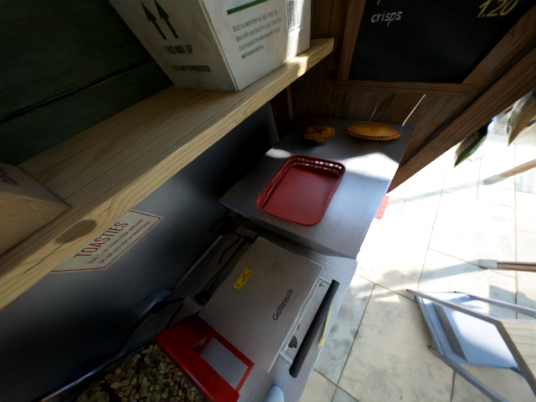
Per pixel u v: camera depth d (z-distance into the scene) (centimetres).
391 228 158.1
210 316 49.9
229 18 19.8
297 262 55.2
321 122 56.7
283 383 54.0
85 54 24.2
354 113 54.6
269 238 72.8
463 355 90.9
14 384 37.6
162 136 21.9
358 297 130.7
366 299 129.2
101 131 25.9
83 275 38.3
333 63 43.7
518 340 62.6
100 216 16.2
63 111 25.1
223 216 76.5
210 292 63.5
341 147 47.8
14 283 13.5
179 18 19.6
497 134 204.9
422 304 112.9
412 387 100.6
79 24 22.6
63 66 23.2
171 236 55.4
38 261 14.0
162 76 32.9
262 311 48.7
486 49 30.4
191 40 21.6
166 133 22.2
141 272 52.3
